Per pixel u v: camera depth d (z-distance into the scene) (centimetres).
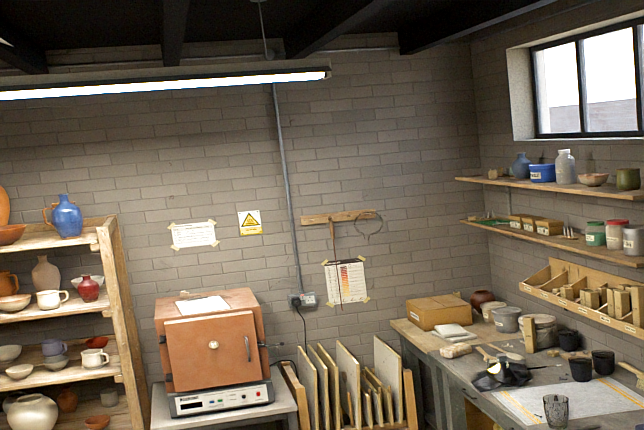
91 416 335.3
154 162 353.9
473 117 386.5
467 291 399.1
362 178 377.7
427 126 381.6
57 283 332.5
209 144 358.5
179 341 308.3
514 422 247.0
